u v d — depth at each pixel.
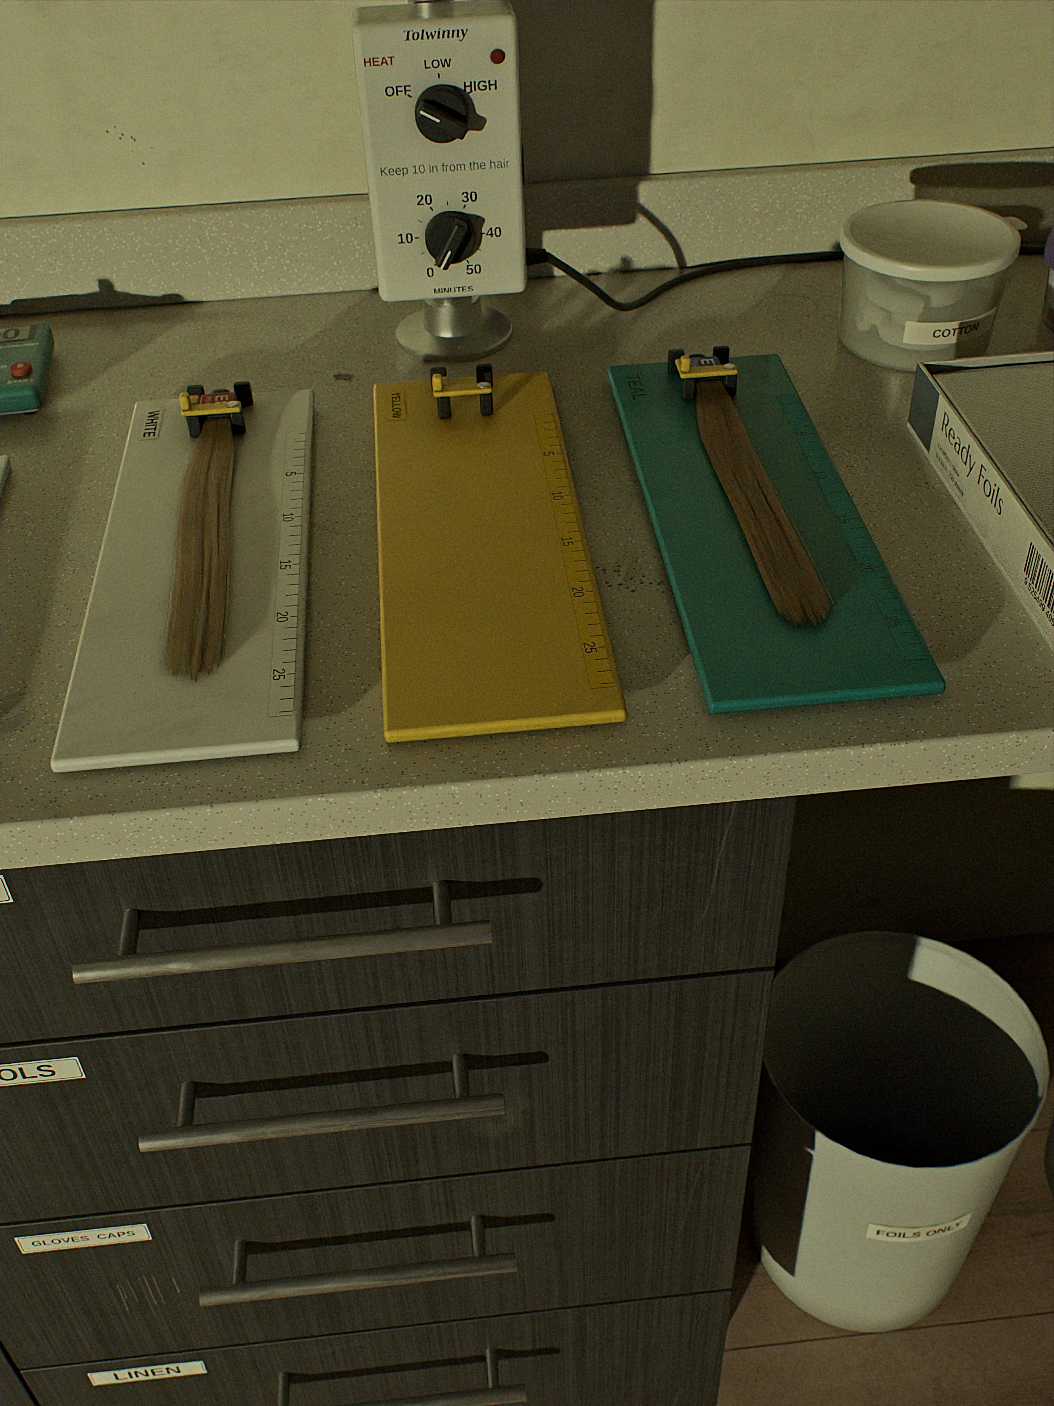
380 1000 0.788
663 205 1.064
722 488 0.831
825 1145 1.157
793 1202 1.265
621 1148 0.913
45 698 0.721
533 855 0.723
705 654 0.713
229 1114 0.845
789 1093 1.424
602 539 0.816
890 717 0.690
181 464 0.871
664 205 1.064
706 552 0.781
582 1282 1.026
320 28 0.976
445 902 0.717
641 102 1.030
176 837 0.666
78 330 1.047
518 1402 1.148
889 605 0.739
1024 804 1.572
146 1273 0.956
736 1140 0.921
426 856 0.715
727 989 0.813
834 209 1.080
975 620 0.747
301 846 0.701
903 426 0.903
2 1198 0.879
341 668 0.732
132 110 0.998
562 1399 1.153
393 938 0.698
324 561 0.807
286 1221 0.930
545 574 0.770
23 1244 0.915
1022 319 1.014
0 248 1.035
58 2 0.949
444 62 0.841
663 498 0.825
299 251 1.059
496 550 0.789
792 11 1.000
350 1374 1.085
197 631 0.732
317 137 1.023
